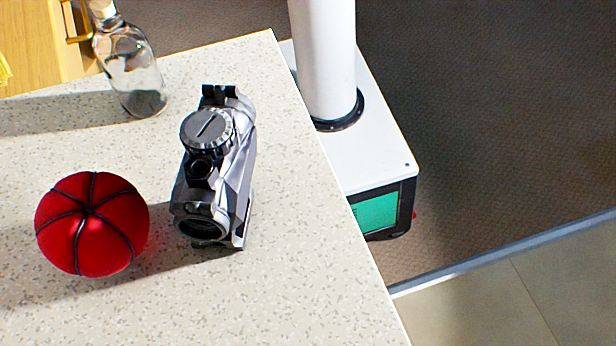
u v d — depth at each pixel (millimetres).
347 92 1202
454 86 1724
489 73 1749
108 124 483
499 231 1478
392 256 1445
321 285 409
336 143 1242
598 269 1421
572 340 1333
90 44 1366
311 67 1125
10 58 705
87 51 1355
